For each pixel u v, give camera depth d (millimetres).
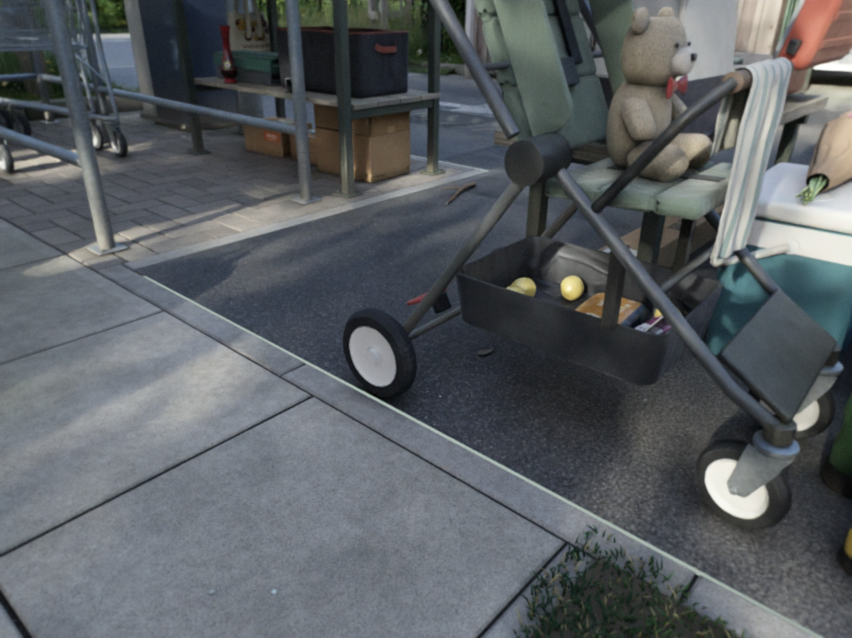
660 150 894
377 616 866
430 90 2930
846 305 1308
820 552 979
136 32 4121
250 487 1089
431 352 1512
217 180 2914
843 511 1058
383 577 923
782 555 972
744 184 960
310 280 1892
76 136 1931
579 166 3250
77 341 1543
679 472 1137
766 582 926
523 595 876
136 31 4117
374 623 856
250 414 1281
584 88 1187
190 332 1591
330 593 898
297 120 2491
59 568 934
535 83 992
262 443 1197
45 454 1164
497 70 1038
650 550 976
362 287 1850
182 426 1242
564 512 1045
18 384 1370
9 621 859
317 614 867
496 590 906
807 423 1194
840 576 939
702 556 967
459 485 1100
